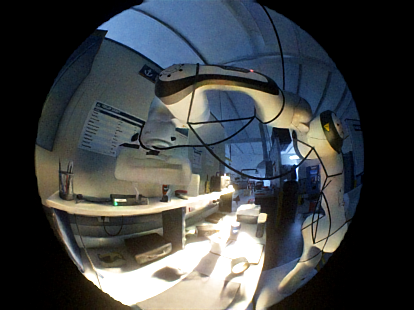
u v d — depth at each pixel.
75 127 0.227
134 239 0.371
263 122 0.230
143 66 0.562
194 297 0.095
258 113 0.209
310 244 0.090
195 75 0.128
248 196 6.879
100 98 0.339
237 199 2.737
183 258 0.374
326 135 0.095
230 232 0.655
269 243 1.185
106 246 0.237
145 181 0.207
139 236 0.446
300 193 4.206
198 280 0.197
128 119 0.527
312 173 3.482
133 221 0.477
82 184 0.261
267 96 0.142
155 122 0.219
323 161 0.141
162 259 0.335
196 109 0.201
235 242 0.527
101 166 0.377
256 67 1.947
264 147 4.567
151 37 1.079
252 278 0.167
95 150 0.349
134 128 0.566
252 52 1.467
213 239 0.459
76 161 0.243
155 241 0.414
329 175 0.112
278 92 0.133
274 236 1.362
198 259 0.373
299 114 0.150
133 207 0.321
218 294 0.107
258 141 6.875
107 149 0.413
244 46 1.341
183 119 0.228
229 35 1.097
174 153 0.858
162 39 1.243
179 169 0.261
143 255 0.279
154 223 0.602
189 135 1.058
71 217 0.132
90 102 0.285
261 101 0.157
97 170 0.354
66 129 0.171
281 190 1.930
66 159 0.183
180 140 0.933
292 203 1.760
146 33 0.885
